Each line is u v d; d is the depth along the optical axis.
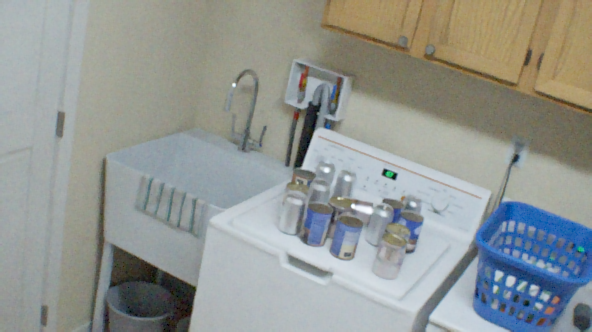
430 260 2.207
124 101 2.628
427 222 2.470
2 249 2.320
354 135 2.768
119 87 2.573
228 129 3.032
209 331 2.285
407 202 2.301
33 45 2.134
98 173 2.641
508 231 2.233
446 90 2.559
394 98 2.659
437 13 2.181
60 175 2.432
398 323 1.958
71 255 2.663
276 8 2.801
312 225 2.096
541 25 2.064
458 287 2.110
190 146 2.975
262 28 2.850
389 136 2.702
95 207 2.696
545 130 2.425
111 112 2.584
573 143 2.389
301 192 2.163
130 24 2.500
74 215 2.599
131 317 2.725
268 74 2.884
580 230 2.157
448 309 1.975
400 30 2.259
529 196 2.502
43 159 2.350
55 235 2.517
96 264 2.827
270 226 2.185
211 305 2.256
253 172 2.858
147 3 2.539
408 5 2.221
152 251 2.591
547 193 2.469
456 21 2.169
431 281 2.110
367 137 2.744
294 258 2.123
